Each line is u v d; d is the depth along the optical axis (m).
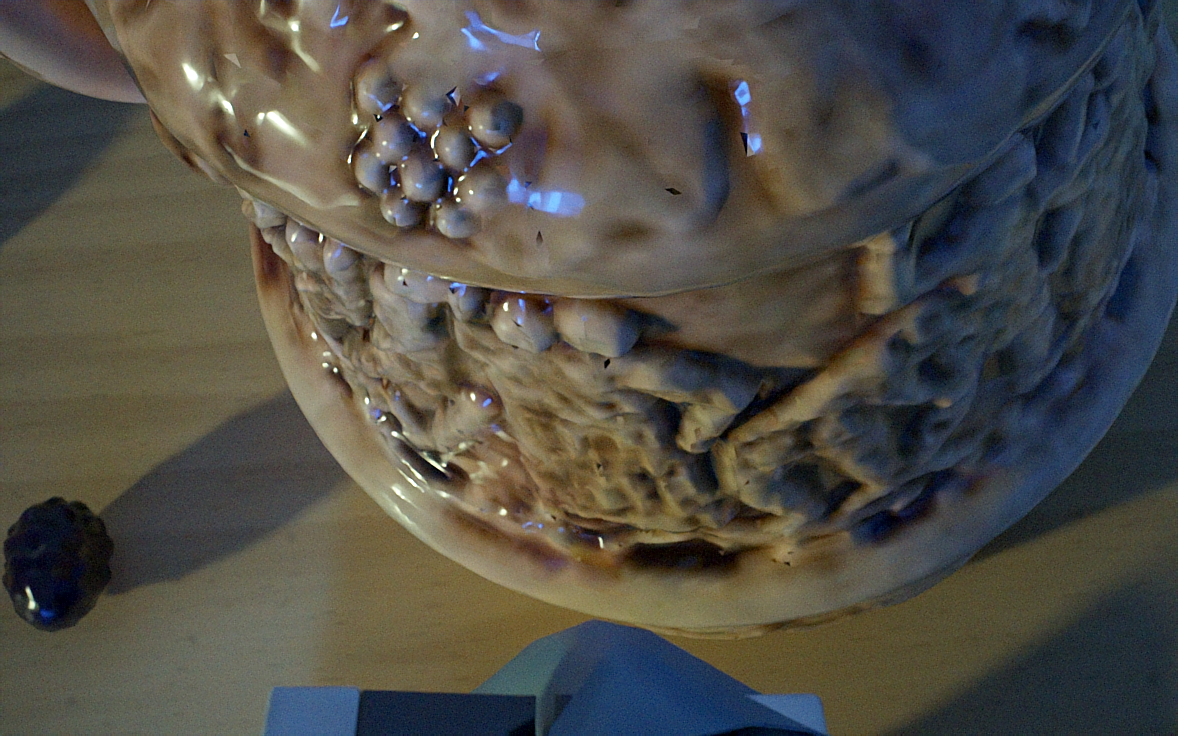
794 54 0.335
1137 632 0.506
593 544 0.459
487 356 0.396
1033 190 0.389
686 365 0.391
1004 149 0.360
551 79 0.336
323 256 0.390
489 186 0.340
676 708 0.165
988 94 0.343
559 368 0.392
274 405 0.537
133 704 0.520
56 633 0.526
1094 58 0.355
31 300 0.550
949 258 0.387
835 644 0.511
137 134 0.560
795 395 0.408
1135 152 0.432
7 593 0.530
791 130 0.338
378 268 0.388
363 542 0.526
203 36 0.351
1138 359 0.466
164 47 0.354
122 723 0.519
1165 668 0.503
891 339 0.400
